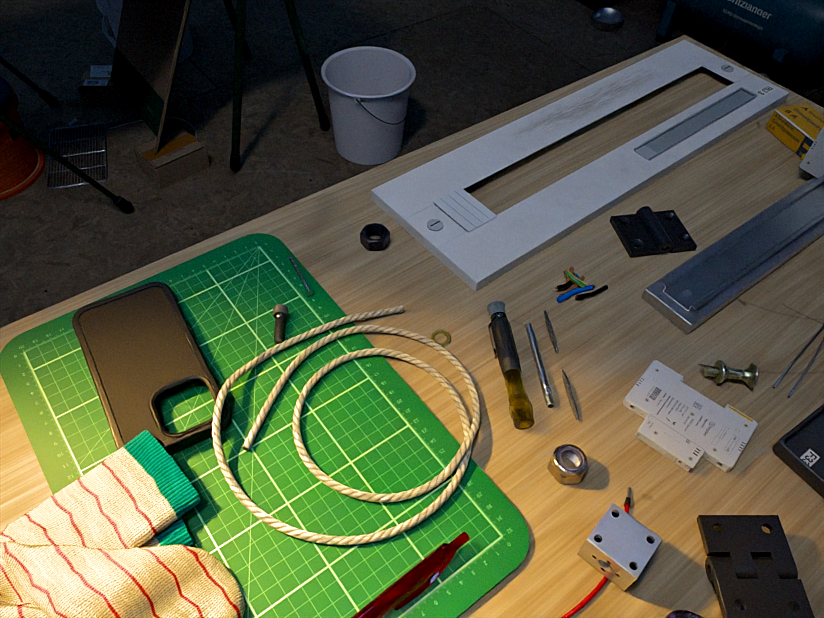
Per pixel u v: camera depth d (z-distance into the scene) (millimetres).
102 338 495
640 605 404
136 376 475
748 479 462
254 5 2703
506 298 560
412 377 504
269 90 2308
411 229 599
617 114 747
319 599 394
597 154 697
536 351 518
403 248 593
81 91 2148
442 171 648
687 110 738
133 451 427
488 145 679
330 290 557
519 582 409
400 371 507
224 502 430
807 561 426
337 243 593
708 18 2448
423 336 523
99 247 1784
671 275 570
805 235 611
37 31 2492
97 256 1762
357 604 393
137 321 507
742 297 574
